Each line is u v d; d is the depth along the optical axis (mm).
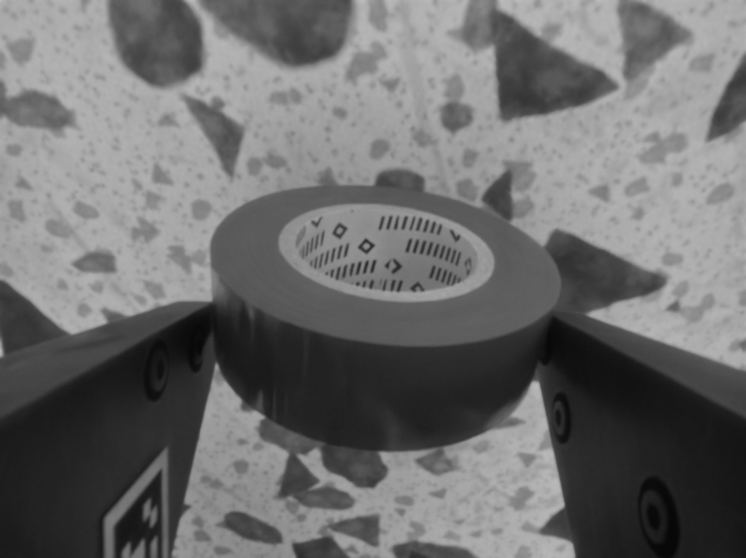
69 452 53
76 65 116
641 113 113
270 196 111
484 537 177
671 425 60
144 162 125
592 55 108
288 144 121
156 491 75
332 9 108
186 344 87
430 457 162
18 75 118
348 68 113
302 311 77
